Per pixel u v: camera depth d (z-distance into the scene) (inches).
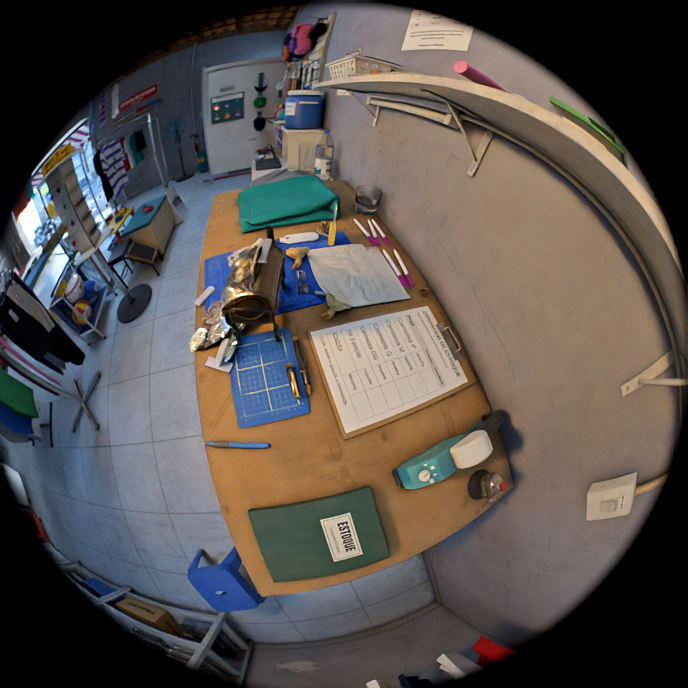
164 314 51.43
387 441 14.80
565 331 9.15
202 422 13.54
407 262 23.53
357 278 20.72
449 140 11.77
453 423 15.91
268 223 22.88
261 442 13.68
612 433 5.01
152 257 52.39
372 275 21.18
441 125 11.32
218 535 30.79
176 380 44.42
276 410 14.68
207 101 41.79
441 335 18.99
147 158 70.07
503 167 8.94
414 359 17.66
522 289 12.01
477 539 17.87
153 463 34.66
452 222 16.49
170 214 62.64
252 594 18.79
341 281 20.27
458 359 18.07
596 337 6.72
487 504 12.83
